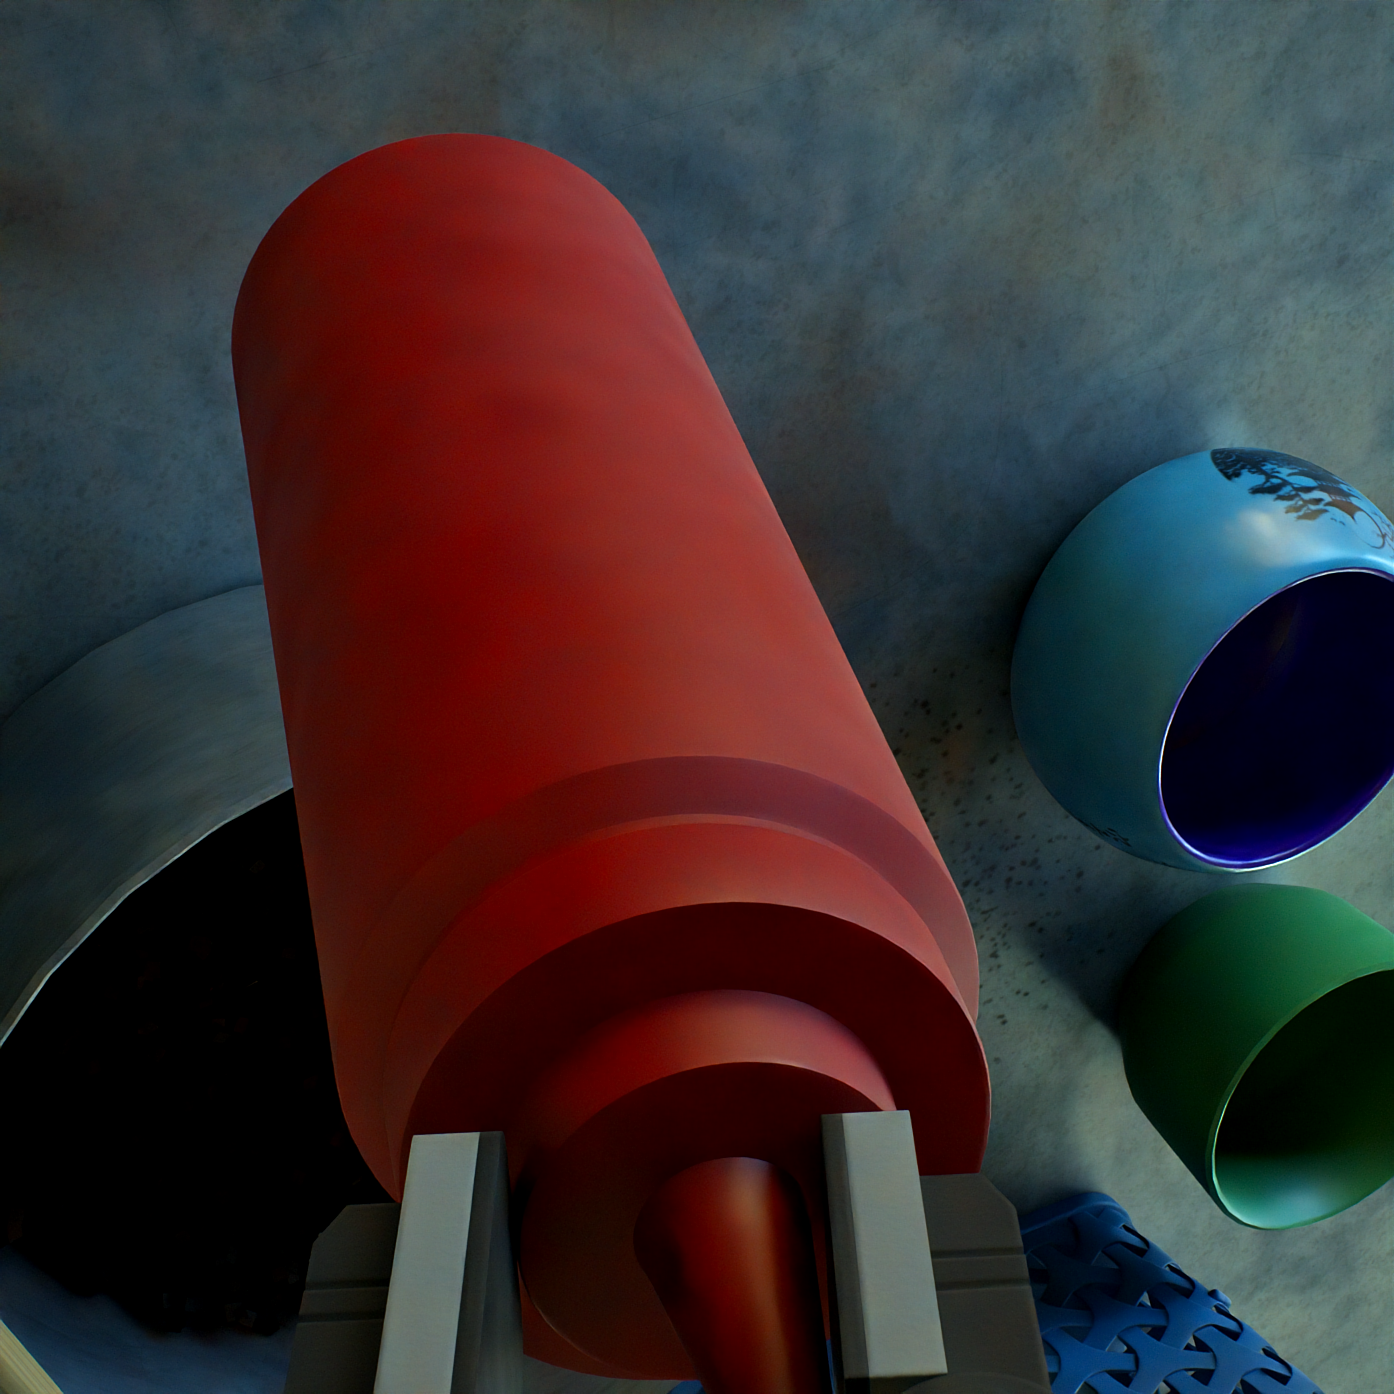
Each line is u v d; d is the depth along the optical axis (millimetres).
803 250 700
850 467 738
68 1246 711
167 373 638
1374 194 775
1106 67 714
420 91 634
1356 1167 887
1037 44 702
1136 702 740
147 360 635
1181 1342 865
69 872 591
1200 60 727
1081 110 717
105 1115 682
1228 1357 858
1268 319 779
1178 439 785
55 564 648
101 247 617
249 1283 737
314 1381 207
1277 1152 896
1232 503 746
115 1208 706
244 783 583
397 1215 227
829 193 695
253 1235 744
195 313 634
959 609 778
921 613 772
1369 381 807
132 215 617
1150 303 757
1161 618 737
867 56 681
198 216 624
